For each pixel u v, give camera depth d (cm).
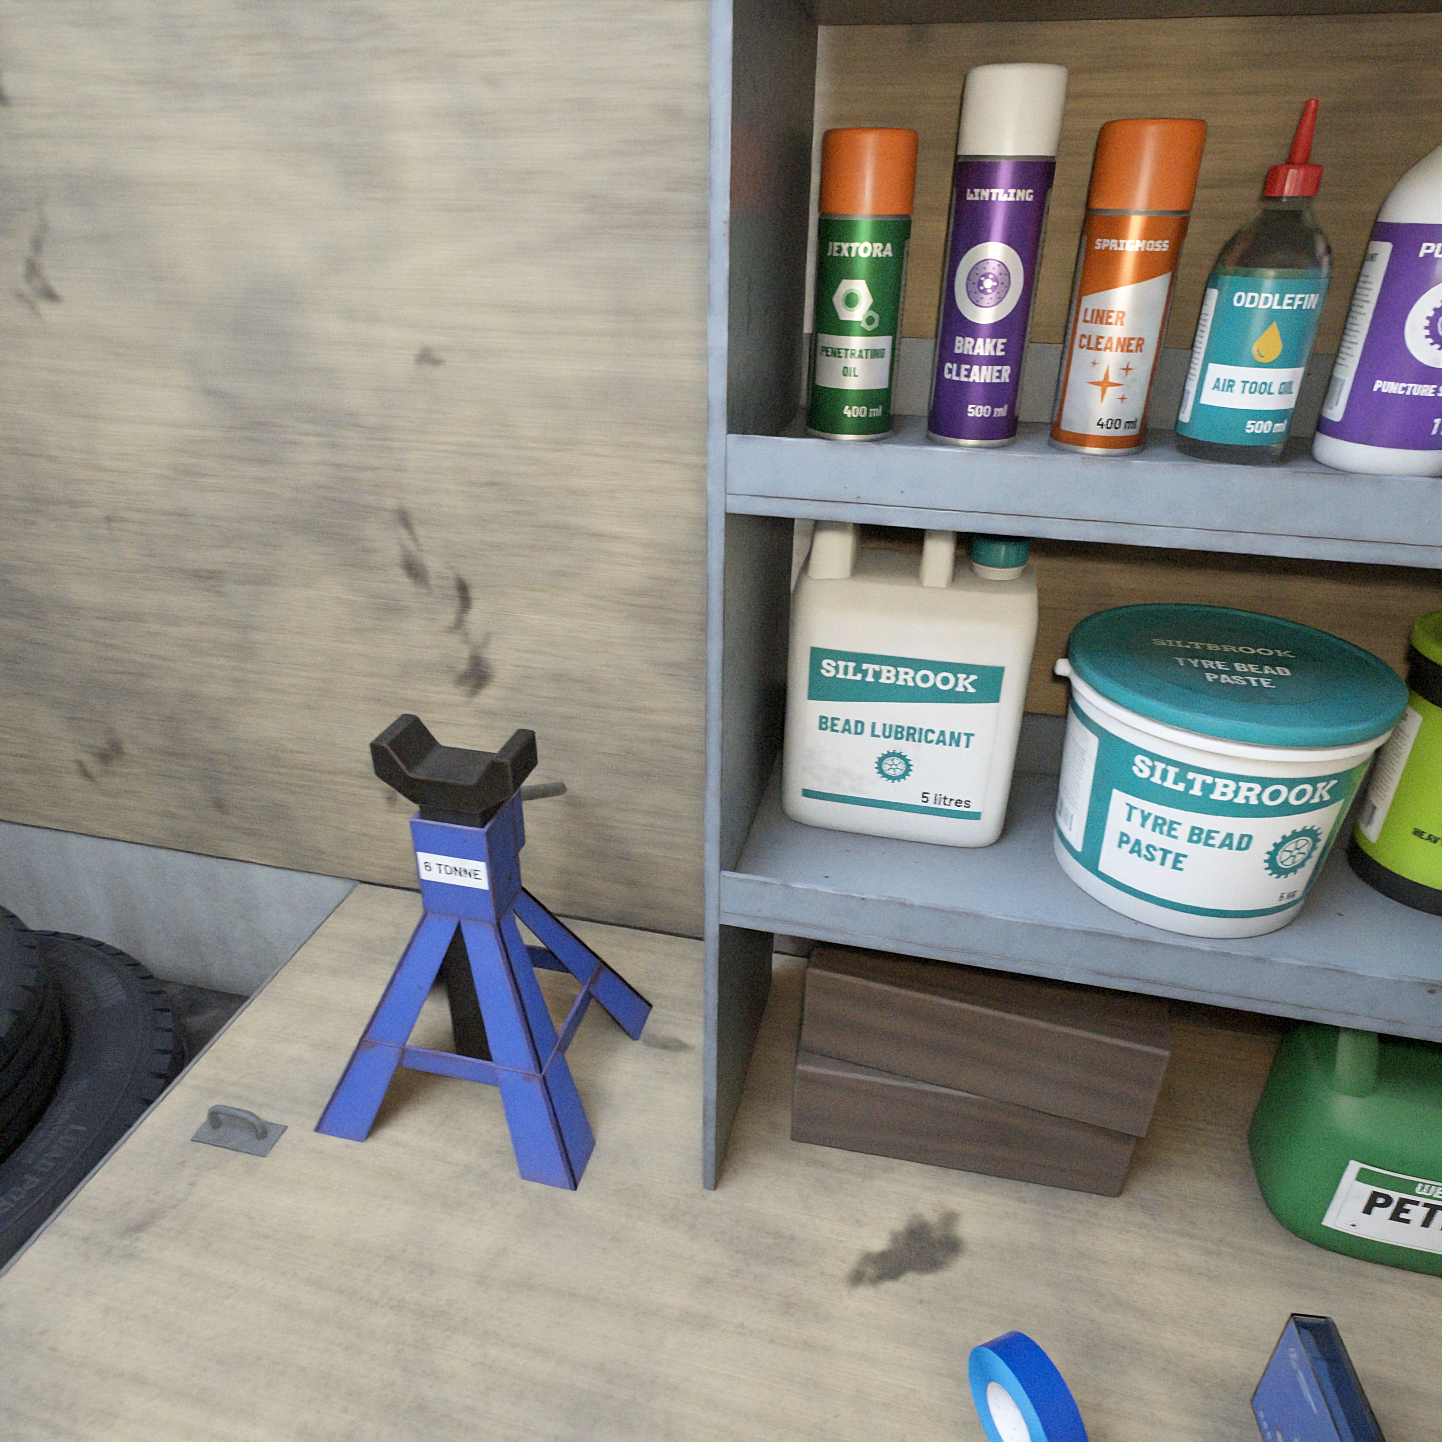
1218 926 73.1
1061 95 63.4
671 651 104.8
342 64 83.1
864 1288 83.2
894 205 66.8
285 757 124.4
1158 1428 74.0
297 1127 96.8
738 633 70.3
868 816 83.8
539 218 85.7
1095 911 76.5
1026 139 63.6
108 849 141.1
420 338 93.8
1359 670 72.3
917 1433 73.5
